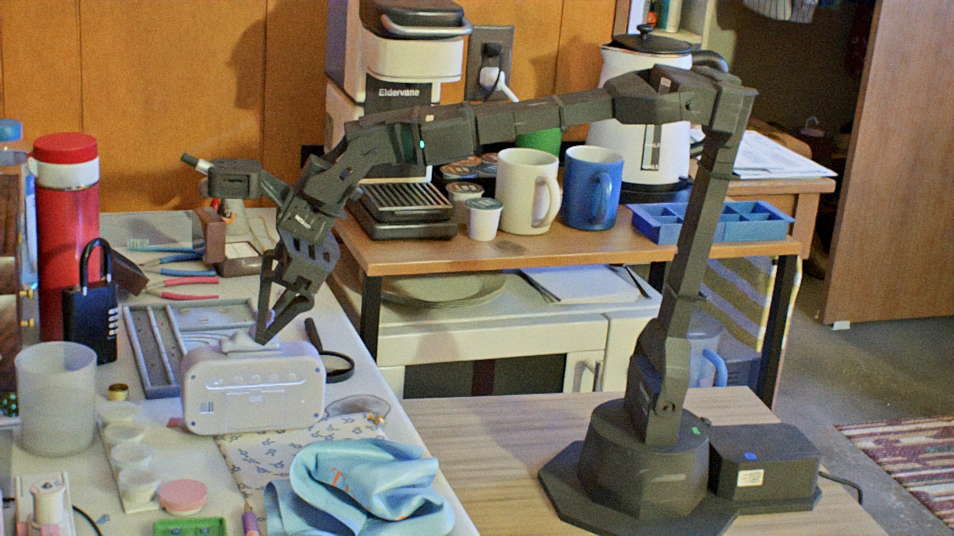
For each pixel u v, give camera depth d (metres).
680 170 1.858
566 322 1.702
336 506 1.107
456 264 1.584
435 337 1.640
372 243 1.611
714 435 1.398
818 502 1.390
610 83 1.224
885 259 3.571
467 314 1.695
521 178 1.653
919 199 3.537
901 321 3.687
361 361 1.430
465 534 1.124
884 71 3.350
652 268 2.119
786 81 4.333
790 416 3.062
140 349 1.401
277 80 1.848
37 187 1.347
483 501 1.336
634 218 1.757
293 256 1.146
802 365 3.343
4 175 1.438
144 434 1.240
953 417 3.120
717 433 1.403
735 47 4.221
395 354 1.629
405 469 1.114
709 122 1.194
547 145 1.866
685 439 1.324
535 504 1.339
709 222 1.257
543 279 1.807
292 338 1.472
